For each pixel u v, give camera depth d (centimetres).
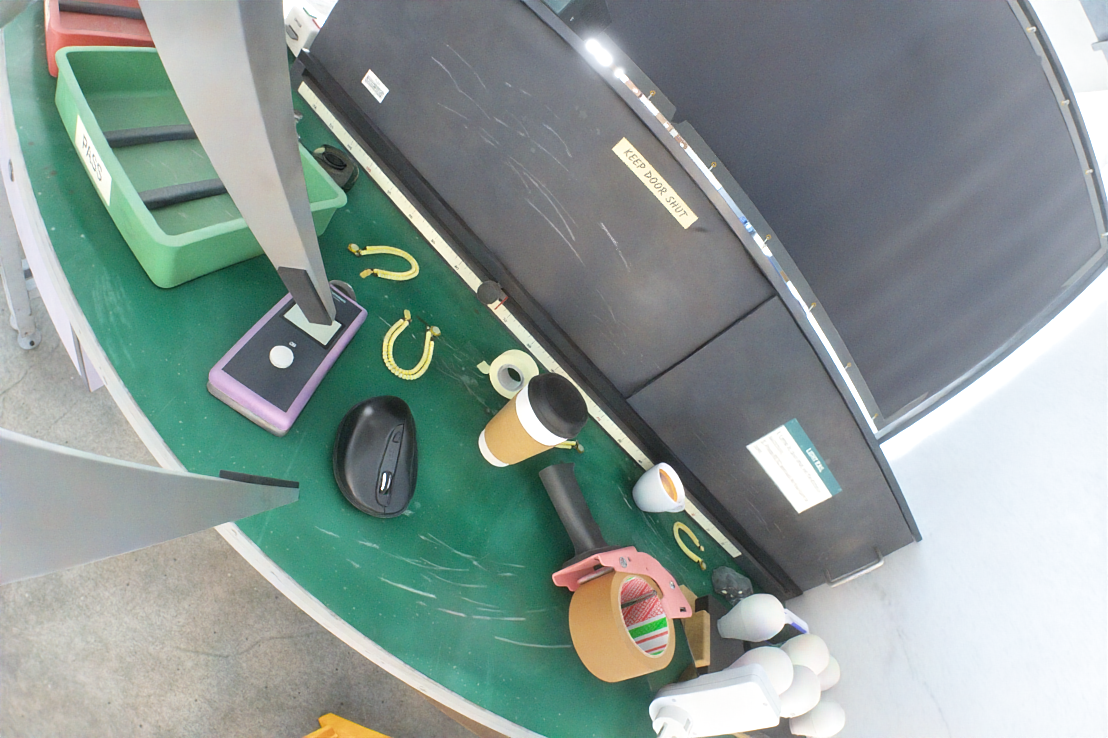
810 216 64.6
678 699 27.3
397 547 24.0
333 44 41.0
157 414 15.7
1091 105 71.0
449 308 45.5
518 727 20.8
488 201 46.9
